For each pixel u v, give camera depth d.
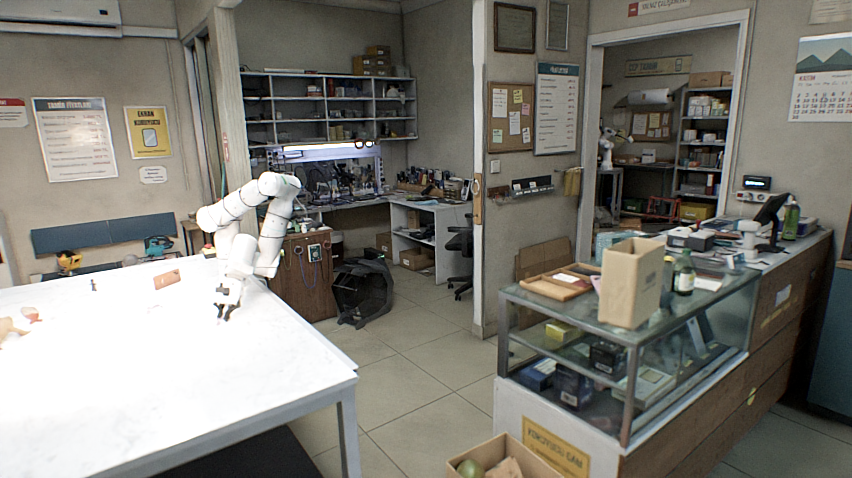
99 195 3.833
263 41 4.383
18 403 1.345
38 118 3.493
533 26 3.041
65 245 3.670
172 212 4.102
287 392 1.385
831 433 2.241
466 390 2.722
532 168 3.319
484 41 2.832
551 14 3.134
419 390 2.734
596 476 1.482
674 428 1.579
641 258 1.294
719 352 1.914
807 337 2.544
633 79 7.040
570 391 1.561
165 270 2.588
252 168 4.549
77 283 2.402
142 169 3.986
